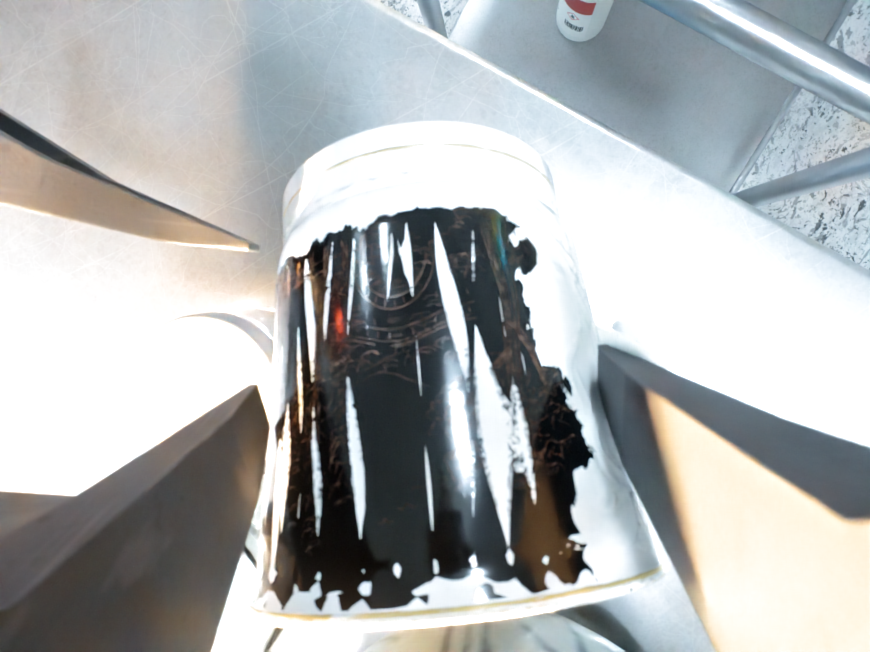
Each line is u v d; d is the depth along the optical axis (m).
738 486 0.064
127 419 0.259
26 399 0.264
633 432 0.090
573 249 0.121
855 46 1.004
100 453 0.262
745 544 0.065
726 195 0.219
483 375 0.093
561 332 0.104
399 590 0.081
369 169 0.110
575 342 0.105
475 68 0.224
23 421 0.265
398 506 0.085
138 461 0.079
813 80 0.251
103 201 0.101
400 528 0.084
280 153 0.237
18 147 0.096
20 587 0.054
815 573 0.054
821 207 1.040
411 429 0.089
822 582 0.054
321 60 0.231
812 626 0.056
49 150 0.124
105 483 0.073
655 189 0.221
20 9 0.244
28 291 0.258
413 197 0.105
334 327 0.101
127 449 0.261
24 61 0.246
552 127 0.223
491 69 0.224
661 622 0.240
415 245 0.101
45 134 0.249
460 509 0.084
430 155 0.110
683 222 0.221
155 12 0.237
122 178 0.247
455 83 0.226
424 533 0.083
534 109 0.223
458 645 0.200
